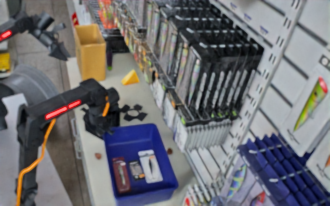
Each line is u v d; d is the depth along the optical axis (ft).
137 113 4.990
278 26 2.213
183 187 3.949
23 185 2.941
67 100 2.769
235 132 3.012
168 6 2.761
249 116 2.805
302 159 1.842
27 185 2.969
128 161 4.143
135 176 3.894
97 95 2.980
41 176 3.645
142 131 4.374
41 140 2.697
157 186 3.888
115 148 4.299
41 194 3.446
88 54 5.039
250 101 2.627
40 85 6.963
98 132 3.400
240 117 2.911
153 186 3.879
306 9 1.926
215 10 3.038
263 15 2.356
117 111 4.405
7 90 7.603
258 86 2.525
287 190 1.599
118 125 4.644
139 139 4.467
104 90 3.060
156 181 3.949
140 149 4.356
